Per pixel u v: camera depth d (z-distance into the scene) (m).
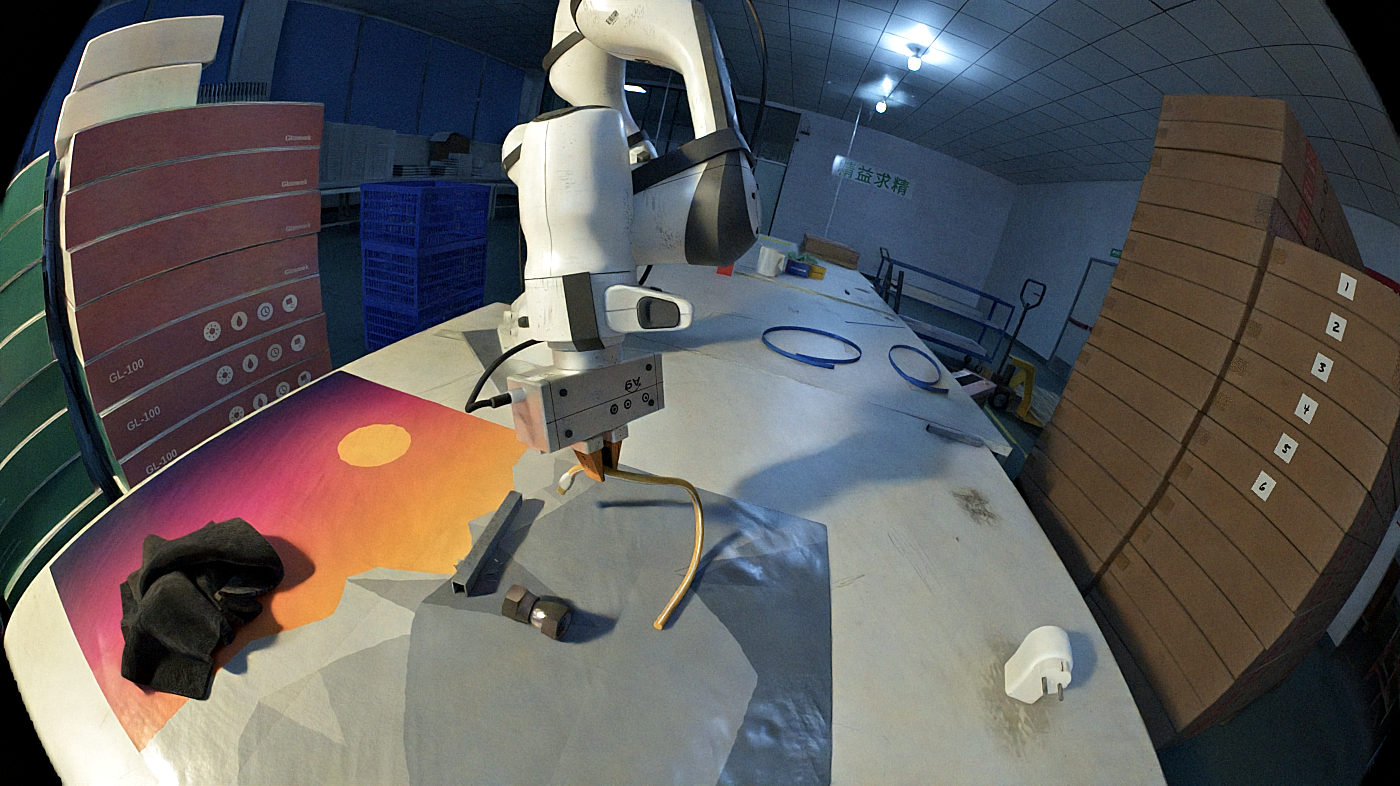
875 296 2.604
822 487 0.616
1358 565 0.510
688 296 1.422
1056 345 6.965
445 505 0.419
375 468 0.431
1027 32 2.869
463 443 0.513
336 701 0.220
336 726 0.206
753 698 0.320
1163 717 0.762
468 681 0.274
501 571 0.369
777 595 0.425
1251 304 0.742
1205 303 0.897
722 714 0.303
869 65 5.470
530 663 0.302
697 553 0.436
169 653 0.161
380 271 1.885
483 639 0.307
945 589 0.477
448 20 5.589
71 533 0.251
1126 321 1.240
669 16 0.305
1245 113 0.598
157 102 0.236
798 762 0.277
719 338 1.100
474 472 0.474
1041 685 0.313
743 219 0.348
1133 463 1.154
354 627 0.274
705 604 0.397
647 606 0.380
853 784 0.266
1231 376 0.801
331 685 0.228
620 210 0.302
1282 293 0.611
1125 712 0.327
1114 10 1.811
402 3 4.489
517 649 0.309
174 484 0.291
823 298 2.013
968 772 0.277
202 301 0.457
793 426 0.764
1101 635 0.435
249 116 0.409
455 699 0.259
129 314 0.317
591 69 0.501
